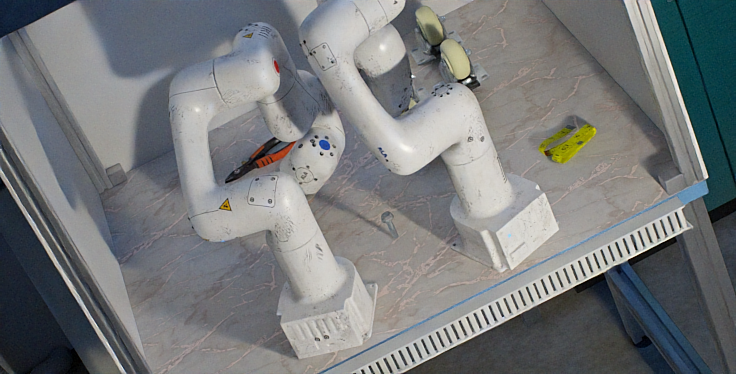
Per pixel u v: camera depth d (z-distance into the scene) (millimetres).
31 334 4285
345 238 2884
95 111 3251
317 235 2612
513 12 3259
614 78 2948
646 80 2568
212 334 2811
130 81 3241
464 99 2569
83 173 3217
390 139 2520
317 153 2796
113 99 3249
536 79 3048
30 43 3122
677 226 2642
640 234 2635
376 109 2514
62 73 3197
